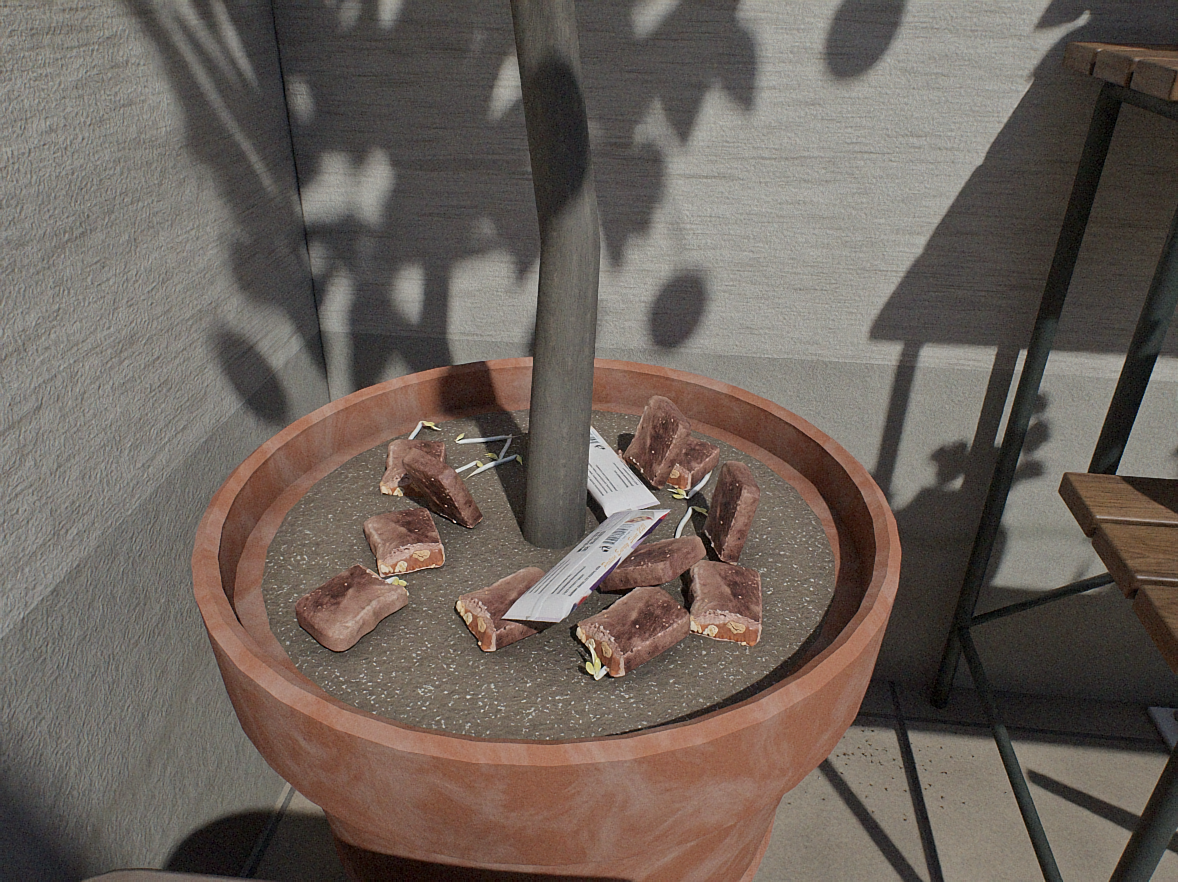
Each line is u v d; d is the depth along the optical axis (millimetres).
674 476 711
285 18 785
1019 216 793
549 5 453
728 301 865
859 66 749
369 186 851
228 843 812
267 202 802
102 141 573
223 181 724
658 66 768
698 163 804
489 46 776
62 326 548
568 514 624
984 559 929
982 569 936
